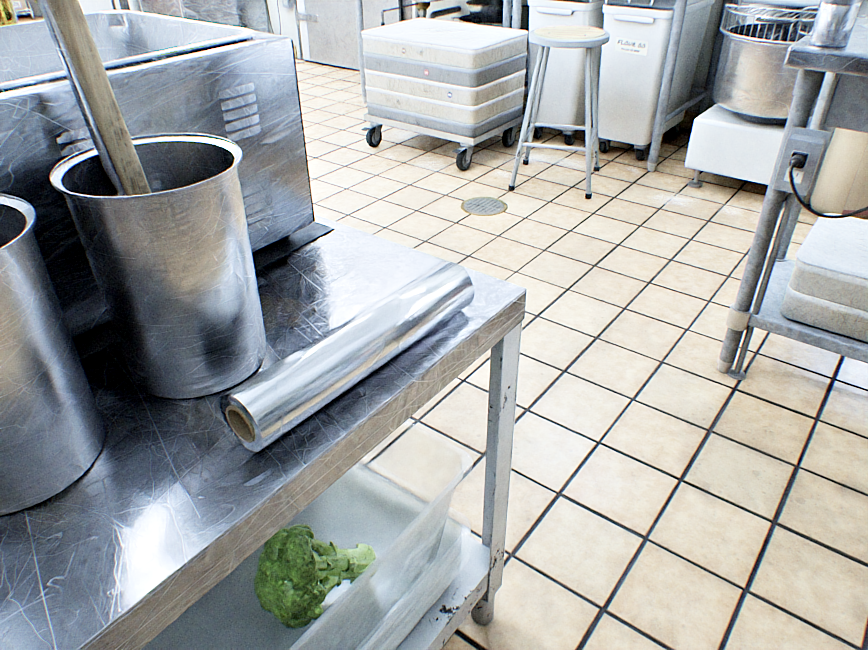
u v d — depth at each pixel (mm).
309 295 820
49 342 515
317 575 885
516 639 1178
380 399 654
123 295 589
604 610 1226
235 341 650
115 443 607
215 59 731
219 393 664
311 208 928
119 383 680
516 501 1440
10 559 503
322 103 4059
